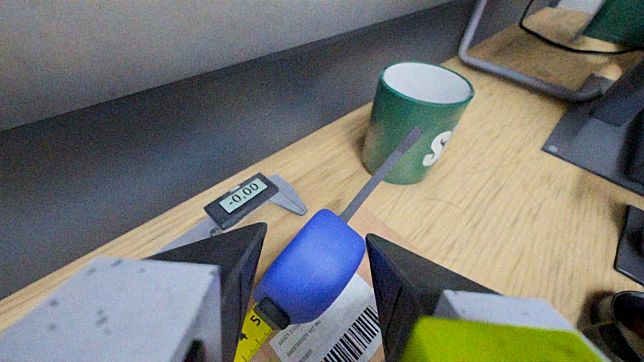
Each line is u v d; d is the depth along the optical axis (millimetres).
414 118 198
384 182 262
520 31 646
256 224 108
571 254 217
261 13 215
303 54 229
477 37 532
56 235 168
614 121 352
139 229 210
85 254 190
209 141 211
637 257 215
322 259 91
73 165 153
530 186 270
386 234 215
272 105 237
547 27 684
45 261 173
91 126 148
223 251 75
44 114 156
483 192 260
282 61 217
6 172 133
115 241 201
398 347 69
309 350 156
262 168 265
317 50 238
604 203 260
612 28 615
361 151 293
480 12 417
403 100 194
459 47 466
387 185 259
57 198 157
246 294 80
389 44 316
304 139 302
